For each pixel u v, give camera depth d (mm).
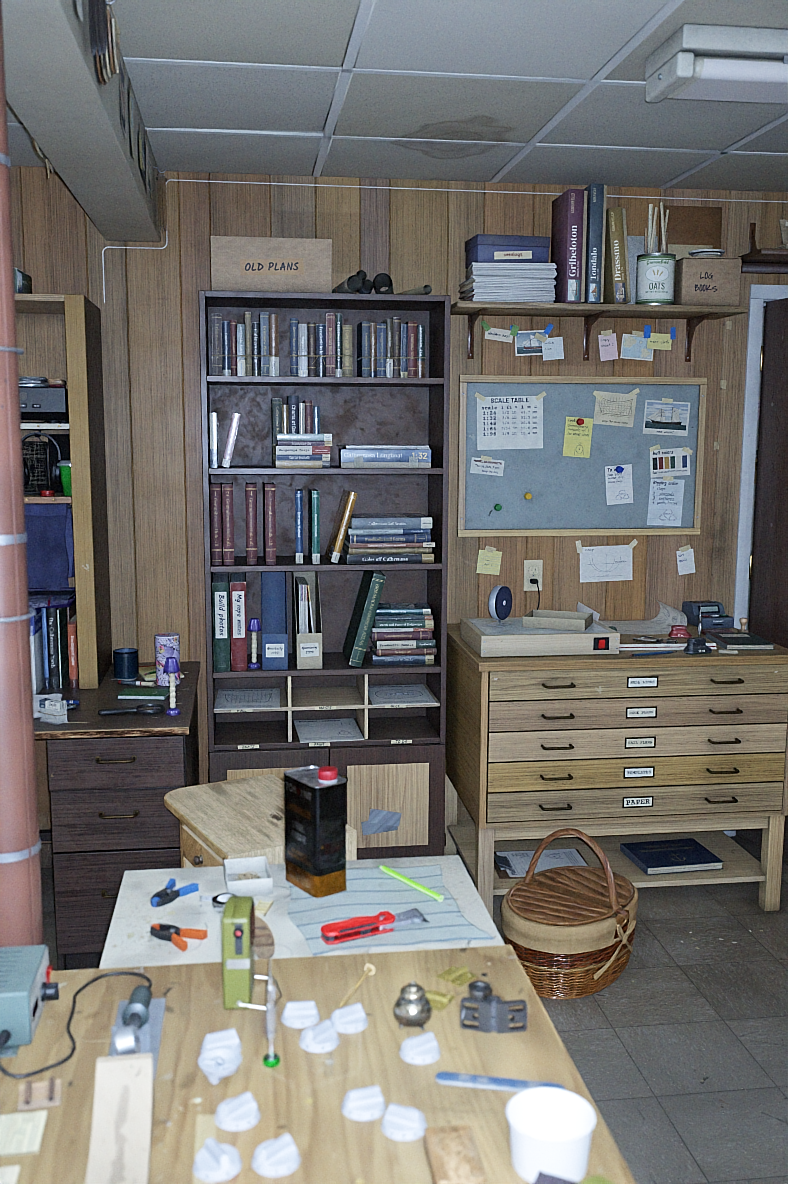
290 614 3920
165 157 3486
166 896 1814
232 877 1892
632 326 3953
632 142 3287
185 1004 1457
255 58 2558
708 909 3628
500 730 3382
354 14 2287
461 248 3833
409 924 1739
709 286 3718
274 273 3488
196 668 3797
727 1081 2667
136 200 3022
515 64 2591
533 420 3942
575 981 3021
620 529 4037
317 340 3606
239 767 3655
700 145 3318
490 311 3740
